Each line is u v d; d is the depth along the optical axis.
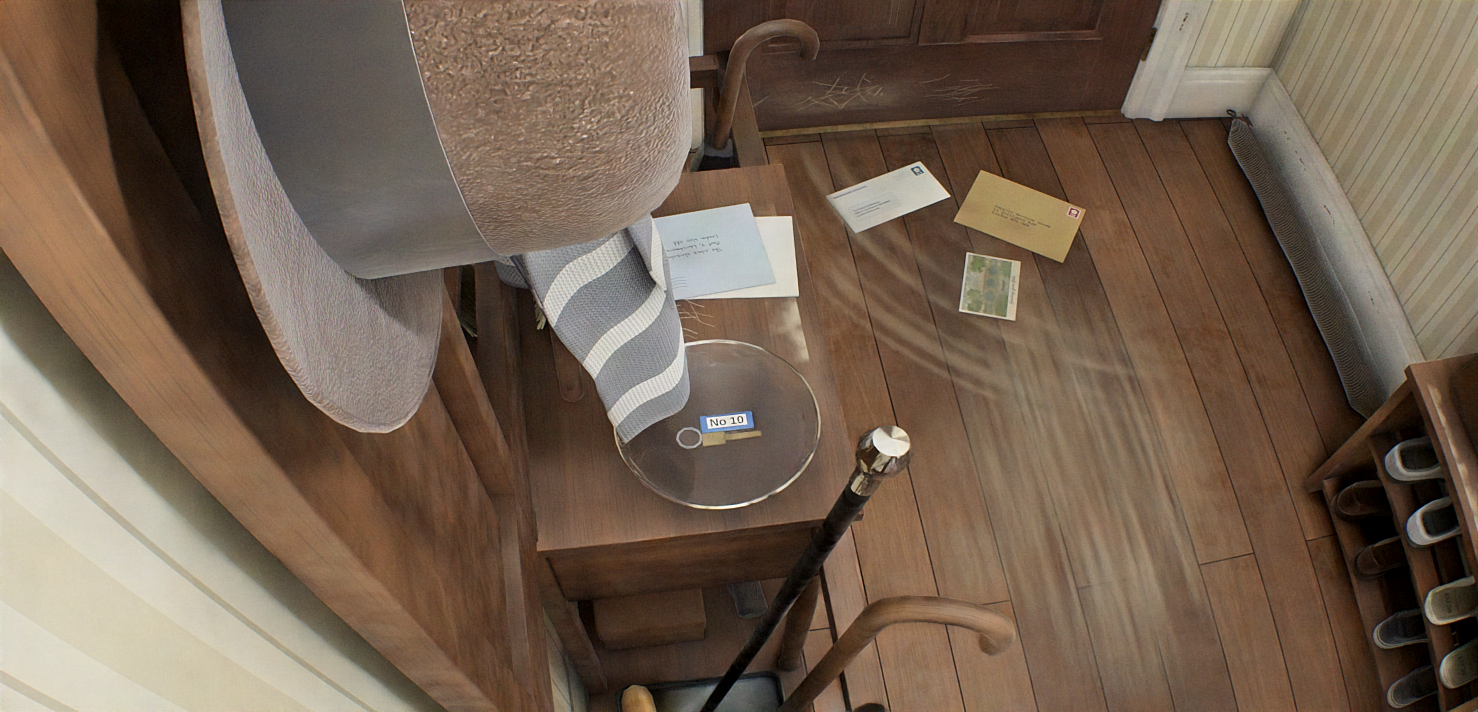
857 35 2.132
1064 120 2.401
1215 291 2.169
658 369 0.926
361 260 0.308
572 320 0.794
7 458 0.240
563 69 0.254
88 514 0.285
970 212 2.251
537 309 1.159
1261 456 1.974
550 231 0.313
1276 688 1.734
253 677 0.397
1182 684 1.746
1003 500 1.926
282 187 0.267
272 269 0.247
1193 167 2.344
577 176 0.285
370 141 0.259
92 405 0.300
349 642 0.544
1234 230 2.254
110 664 0.278
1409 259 1.920
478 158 0.271
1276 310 2.149
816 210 2.248
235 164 0.228
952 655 1.780
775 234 1.219
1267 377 2.065
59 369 0.279
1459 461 1.457
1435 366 1.546
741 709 1.609
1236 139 2.329
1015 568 1.860
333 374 0.286
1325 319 2.080
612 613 1.578
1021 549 1.878
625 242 0.780
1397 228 1.946
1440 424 1.491
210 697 0.349
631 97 0.266
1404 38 1.770
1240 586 1.838
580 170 0.283
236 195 0.222
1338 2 1.970
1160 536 1.891
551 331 1.073
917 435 1.990
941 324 2.112
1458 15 1.565
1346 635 1.781
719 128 1.266
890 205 2.256
